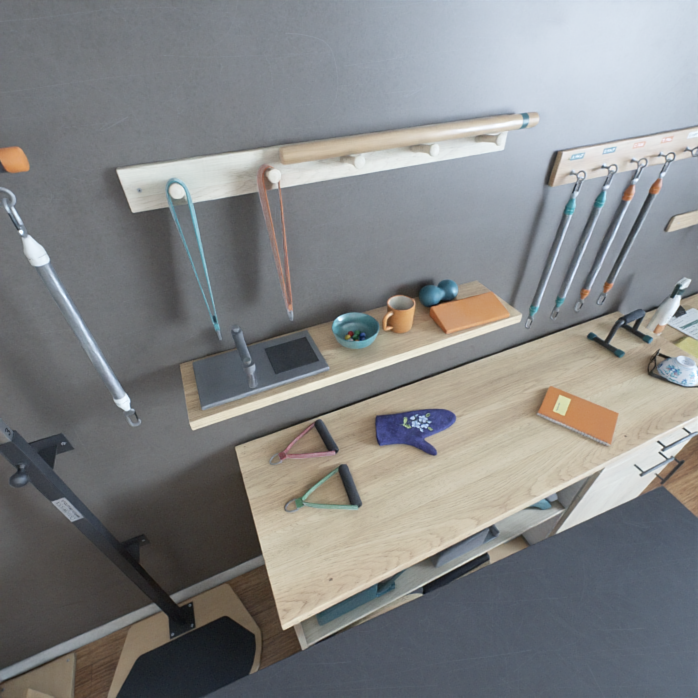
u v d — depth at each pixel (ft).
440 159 2.937
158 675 4.800
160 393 3.263
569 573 3.260
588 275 4.511
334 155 2.503
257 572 5.719
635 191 4.166
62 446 3.168
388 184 2.954
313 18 2.166
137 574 4.085
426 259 3.555
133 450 3.517
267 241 2.839
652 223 4.646
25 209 2.162
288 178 2.572
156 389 3.223
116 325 2.763
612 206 4.162
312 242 2.990
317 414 4.262
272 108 2.347
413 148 2.775
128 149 2.186
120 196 2.305
